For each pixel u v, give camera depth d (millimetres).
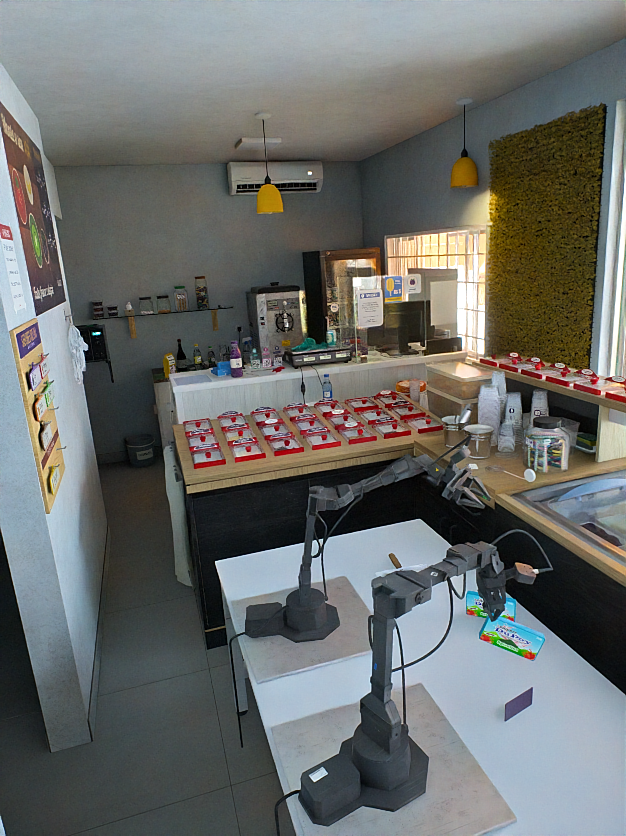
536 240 3307
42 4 1933
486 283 3910
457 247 4252
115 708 2504
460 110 3821
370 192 5546
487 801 1216
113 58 2473
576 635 1906
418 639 1749
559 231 3120
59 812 2039
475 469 2458
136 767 2203
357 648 1710
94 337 4970
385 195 5237
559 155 3052
